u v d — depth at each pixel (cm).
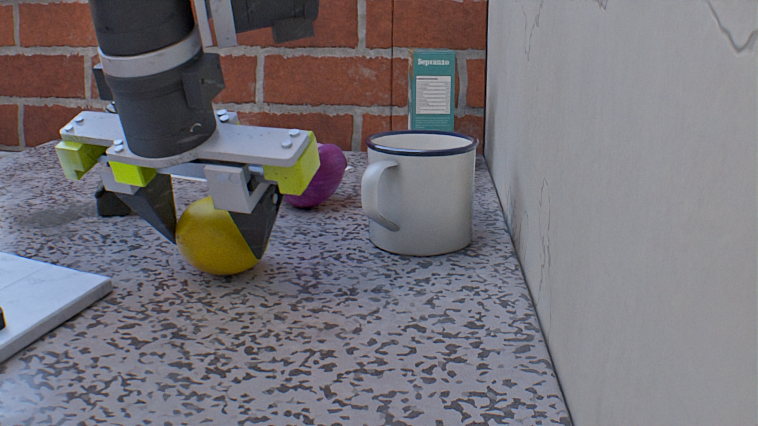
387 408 27.0
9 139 83.8
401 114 85.4
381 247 47.6
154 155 32.5
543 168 38.9
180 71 31.4
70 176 35.5
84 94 83.6
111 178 35.4
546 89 38.4
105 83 32.8
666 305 16.9
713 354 13.5
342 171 57.6
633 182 20.7
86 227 47.6
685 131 16.3
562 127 33.2
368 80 84.8
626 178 21.5
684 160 16.3
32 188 56.8
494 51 74.6
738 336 12.3
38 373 25.6
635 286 19.8
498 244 49.8
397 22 84.1
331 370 30.1
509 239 51.1
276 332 33.7
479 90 85.4
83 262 40.4
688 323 15.2
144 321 33.1
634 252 20.2
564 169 32.4
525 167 46.8
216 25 30.6
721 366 13.0
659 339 17.2
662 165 18.0
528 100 46.0
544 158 38.6
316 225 52.9
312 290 39.8
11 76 82.9
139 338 31.0
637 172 20.3
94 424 22.7
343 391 28.2
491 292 40.6
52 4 82.0
